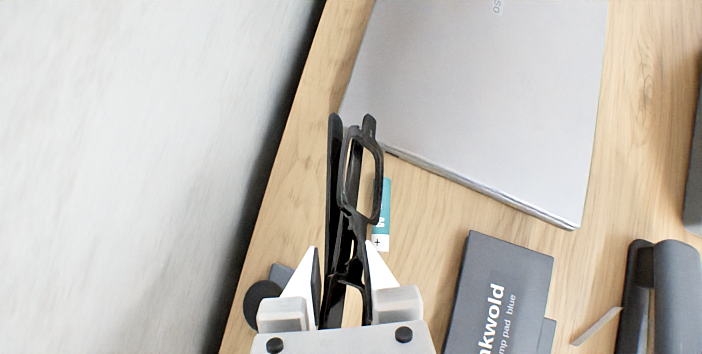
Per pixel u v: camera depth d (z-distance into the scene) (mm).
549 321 257
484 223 291
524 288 263
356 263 195
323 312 175
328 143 229
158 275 213
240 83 262
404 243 294
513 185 273
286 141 317
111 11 128
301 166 312
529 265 265
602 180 288
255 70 281
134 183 171
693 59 301
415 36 302
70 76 117
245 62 260
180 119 199
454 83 292
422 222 296
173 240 223
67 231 132
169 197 207
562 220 265
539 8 298
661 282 230
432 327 280
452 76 293
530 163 275
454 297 275
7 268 107
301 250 300
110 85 139
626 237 278
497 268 267
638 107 297
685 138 288
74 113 123
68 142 124
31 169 109
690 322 214
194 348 293
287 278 278
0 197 100
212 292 306
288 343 121
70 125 123
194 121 214
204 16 193
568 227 272
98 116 136
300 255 299
